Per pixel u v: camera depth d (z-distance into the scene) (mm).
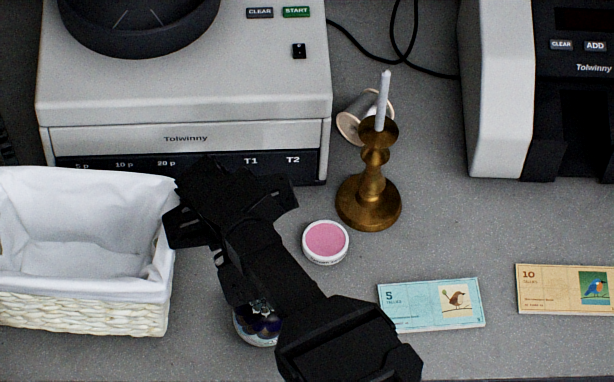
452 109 1722
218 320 1522
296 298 1106
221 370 1484
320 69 1499
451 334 1524
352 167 1660
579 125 1699
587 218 1629
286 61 1504
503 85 1560
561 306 1546
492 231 1612
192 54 1504
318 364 1032
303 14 1542
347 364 1031
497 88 1560
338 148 1676
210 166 1255
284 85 1482
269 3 1556
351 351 1040
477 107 1582
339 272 1568
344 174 1653
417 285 1553
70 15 1472
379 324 1058
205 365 1487
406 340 1517
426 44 1787
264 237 1172
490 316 1541
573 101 1691
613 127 1611
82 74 1480
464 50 1704
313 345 1068
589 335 1531
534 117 1611
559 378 1497
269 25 1535
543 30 1577
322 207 1622
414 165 1666
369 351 1039
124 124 1497
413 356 1027
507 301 1554
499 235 1609
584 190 1655
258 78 1487
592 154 1672
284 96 1475
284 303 1103
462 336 1523
